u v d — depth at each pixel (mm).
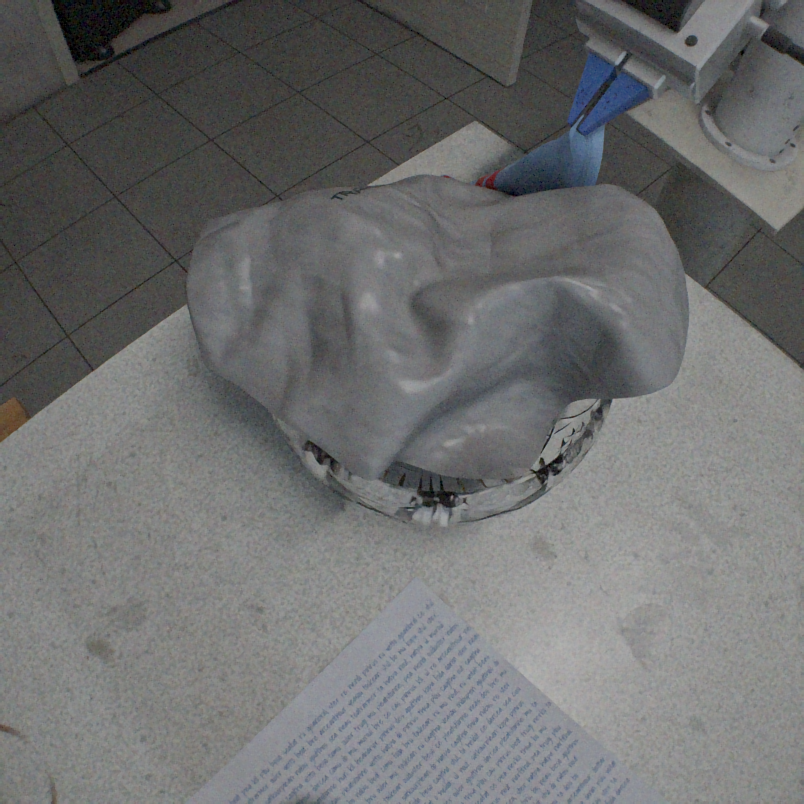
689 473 436
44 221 1423
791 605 397
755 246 1544
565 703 363
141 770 327
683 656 379
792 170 654
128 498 399
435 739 349
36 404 1208
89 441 415
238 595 378
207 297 327
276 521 401
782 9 511
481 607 386
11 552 375
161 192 1481
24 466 402
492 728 353
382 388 284
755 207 618
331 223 310
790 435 456
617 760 348
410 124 1642
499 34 1619
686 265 813
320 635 372
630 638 383
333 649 369
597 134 348
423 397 286
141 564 381
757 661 380
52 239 1399
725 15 281
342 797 330
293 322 315
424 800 333
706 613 393
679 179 735
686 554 410
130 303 1330
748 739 357
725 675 375
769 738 357
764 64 561
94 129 1578
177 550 387
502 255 334
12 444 408
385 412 286
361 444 293
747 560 410
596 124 334
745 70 589
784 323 1439
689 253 793
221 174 1518
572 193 350
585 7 313
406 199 338
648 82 314
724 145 645
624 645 381
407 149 1596
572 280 281
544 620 385
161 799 321
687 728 359
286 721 347
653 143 1690
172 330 458
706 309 503
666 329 296
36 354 1259
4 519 385
